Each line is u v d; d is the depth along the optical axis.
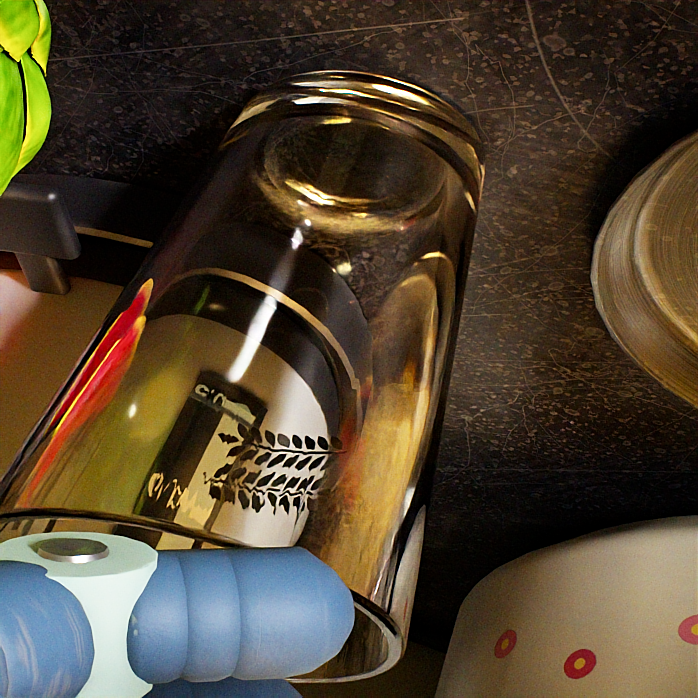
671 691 0.416
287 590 0.104
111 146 0.393
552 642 0.455
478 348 0.437
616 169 0.348
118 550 0.106
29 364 0.387
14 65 0.258
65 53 0.362
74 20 0.350
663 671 0.421
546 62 0.321
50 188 0.357
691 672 0.417
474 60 0.327
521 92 0.332
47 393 0.383
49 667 0.096
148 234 0.394
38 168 0.412
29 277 0.393
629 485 0.491
